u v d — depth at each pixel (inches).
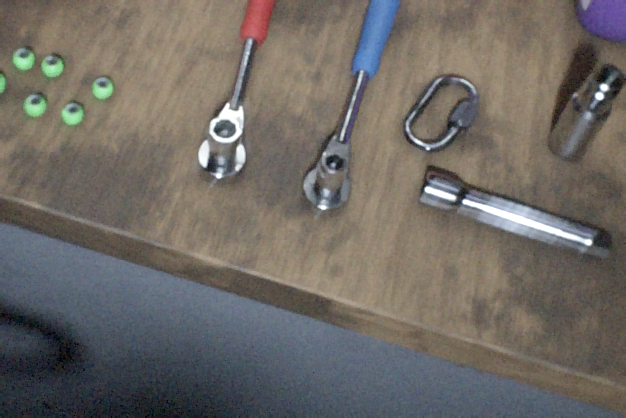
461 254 26.12
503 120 28.67
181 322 29.05
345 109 27.48
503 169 27.75
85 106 27.09
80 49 28.09
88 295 29.27
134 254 25.86
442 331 24.90
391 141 27.77
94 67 27.82
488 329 25.06
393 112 28.32
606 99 26.02
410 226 26.38
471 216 26.79
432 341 25.34
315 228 25.98
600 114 26.56
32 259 28.37
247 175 26.57
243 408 32.93
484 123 28.53
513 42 30.32
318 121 27.82
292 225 25.94
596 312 25.72
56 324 31.54
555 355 24.92
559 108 29.18
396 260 25.78
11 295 30.70
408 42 29.79
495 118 28.67
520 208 26.30
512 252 26.35
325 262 25.48
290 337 27.98
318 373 29.34
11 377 36.38
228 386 31.83
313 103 28.13
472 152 27.93
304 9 29.95
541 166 27.97
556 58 30.20
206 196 26.07
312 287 25.06
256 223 25.83
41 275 29.04
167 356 31.23
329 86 28.52
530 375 25.40
